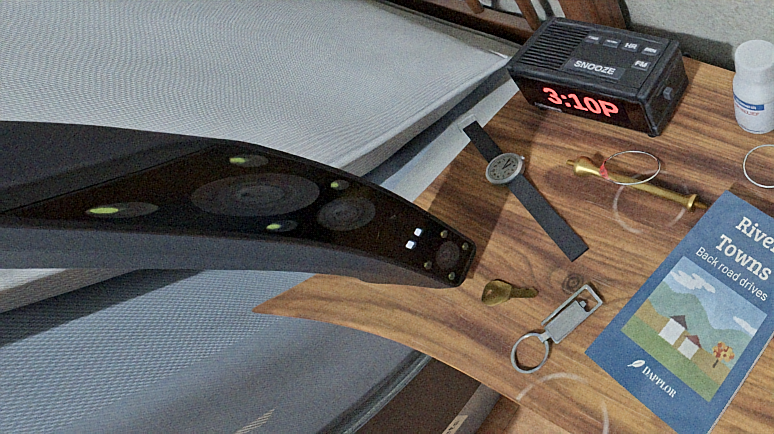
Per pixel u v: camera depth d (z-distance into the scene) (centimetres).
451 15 74.7
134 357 41.5
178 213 22.7
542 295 34.8
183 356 41.9
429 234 31.1
